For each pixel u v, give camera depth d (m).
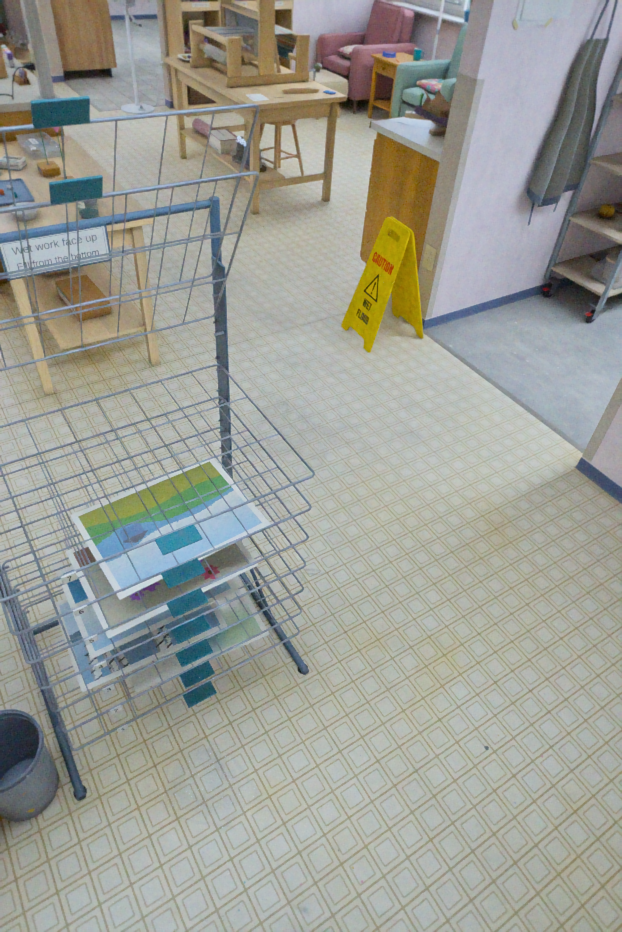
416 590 2.178
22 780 1.426
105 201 2.632
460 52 5.677
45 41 6.423
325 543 2.306
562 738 1.828
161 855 1.550
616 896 1.547
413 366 3.186
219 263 1.392
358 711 1.849
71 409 2.772
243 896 1.499
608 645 2.066
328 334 3.358
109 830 1.583
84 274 3.227
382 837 1.610
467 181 2.939
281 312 3.495
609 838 1.641
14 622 1.240
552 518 2.470
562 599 2.189
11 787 1.414
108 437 2.654
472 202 3.044
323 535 2.334
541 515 2.479
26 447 2.578
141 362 3.064
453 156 2.851
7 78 3.348
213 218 1.361
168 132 5.696
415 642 2.029
